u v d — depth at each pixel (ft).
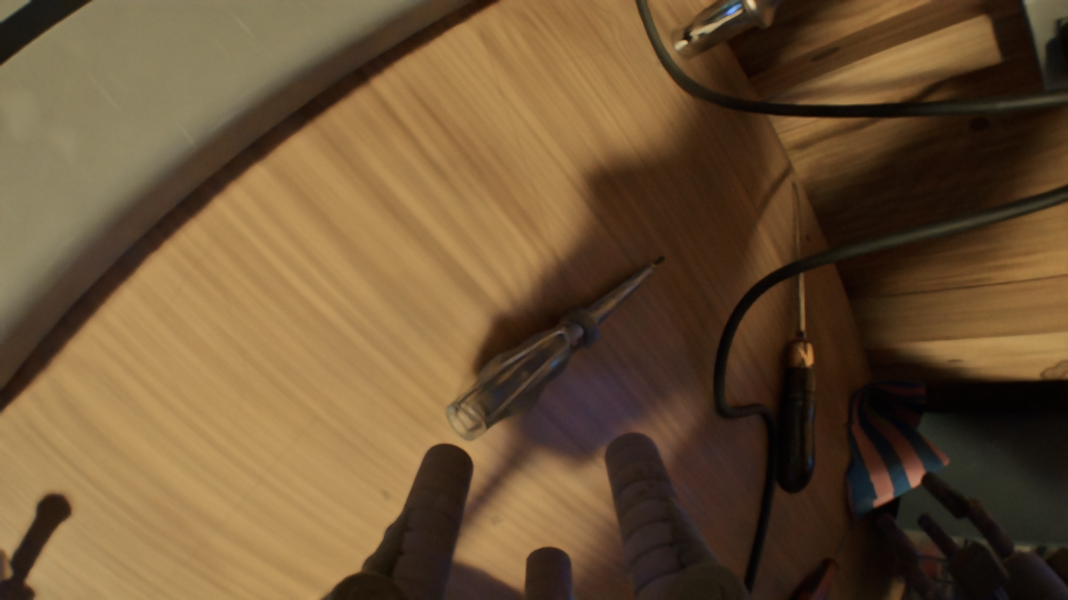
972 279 1.201
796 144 1.369
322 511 0.395
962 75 0.840
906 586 1.501
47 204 0.212
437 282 0.492
